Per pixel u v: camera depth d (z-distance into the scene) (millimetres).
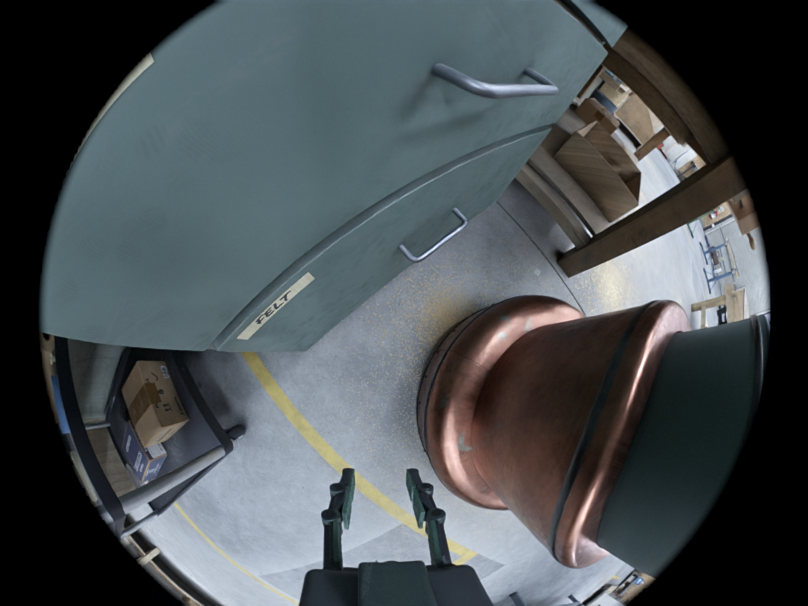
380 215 212
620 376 127
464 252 619
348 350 550
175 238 65
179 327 105
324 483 485
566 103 194
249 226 103
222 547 347
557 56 78
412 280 591
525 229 658
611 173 400
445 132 148
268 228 117
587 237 518
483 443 299
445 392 375
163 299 79
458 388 368
